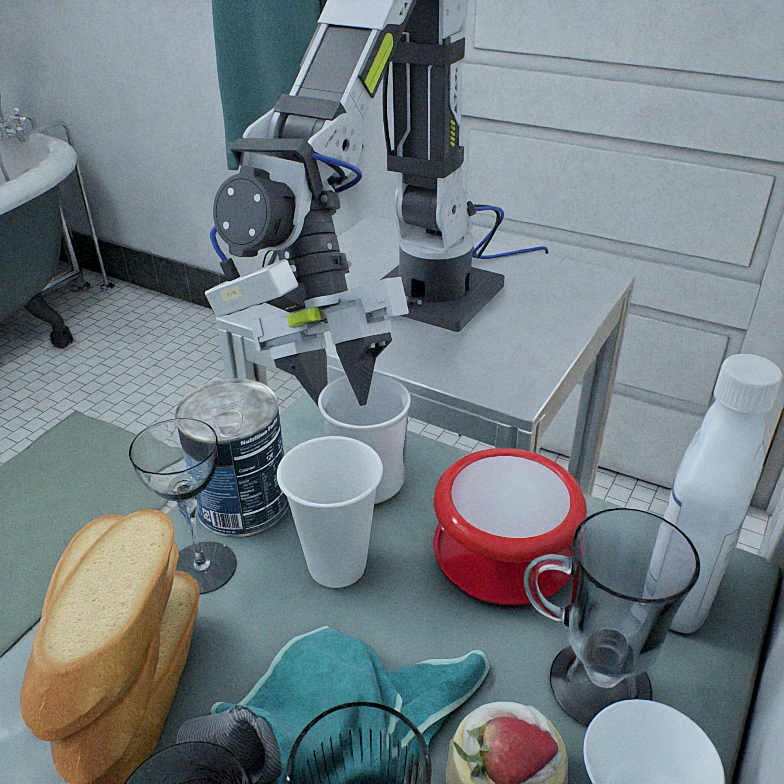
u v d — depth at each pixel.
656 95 1.434
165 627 0.558
